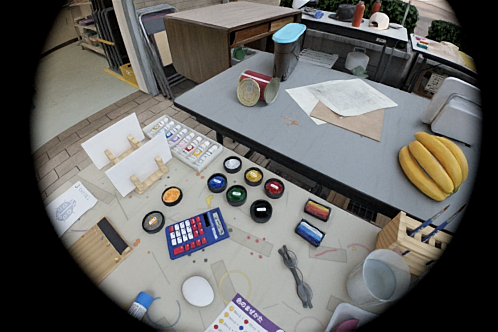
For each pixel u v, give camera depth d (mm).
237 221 406
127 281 304
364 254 353
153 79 1973
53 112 1821
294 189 468
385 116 633
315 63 2046
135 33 1645
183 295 299
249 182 463
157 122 624
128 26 1640
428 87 1603
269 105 665
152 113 1832
